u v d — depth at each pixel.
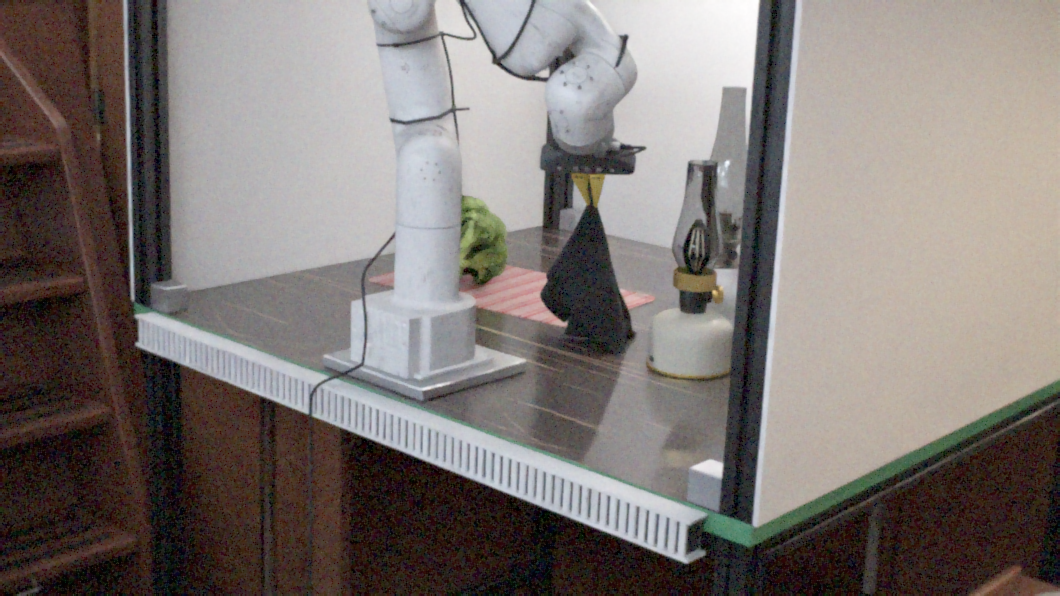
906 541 2.677
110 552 2.783
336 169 2.320
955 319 1.632
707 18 2.439
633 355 1.934
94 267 2.812
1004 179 1.655
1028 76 1.649
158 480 2.139
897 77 1.426
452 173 1.748
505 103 2.577
